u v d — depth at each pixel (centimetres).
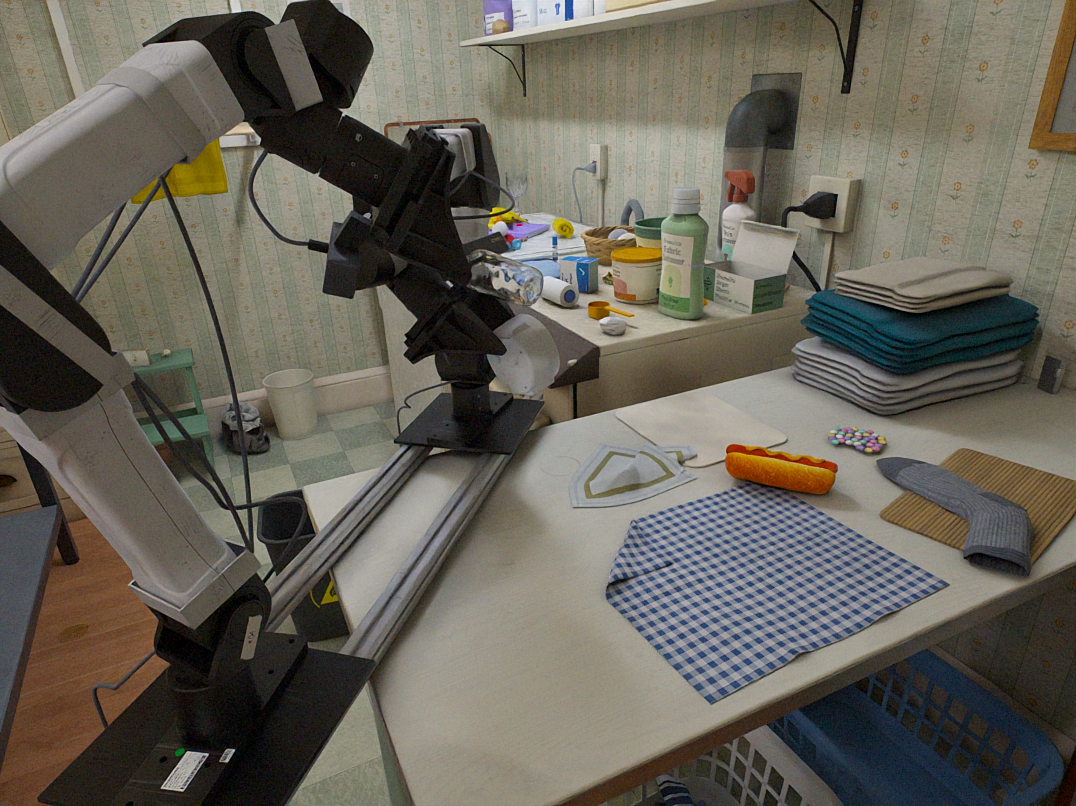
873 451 110.6
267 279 311.2
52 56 254.0
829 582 82.7
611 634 76.3
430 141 59.4
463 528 94.5
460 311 79.5
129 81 45.0
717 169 199.9
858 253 163.3
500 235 85.8
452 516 92.9
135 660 199.1
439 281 84.8
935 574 83.5
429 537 88.8
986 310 123.6
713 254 209.1
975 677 158.7
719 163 198.7
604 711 67.1
